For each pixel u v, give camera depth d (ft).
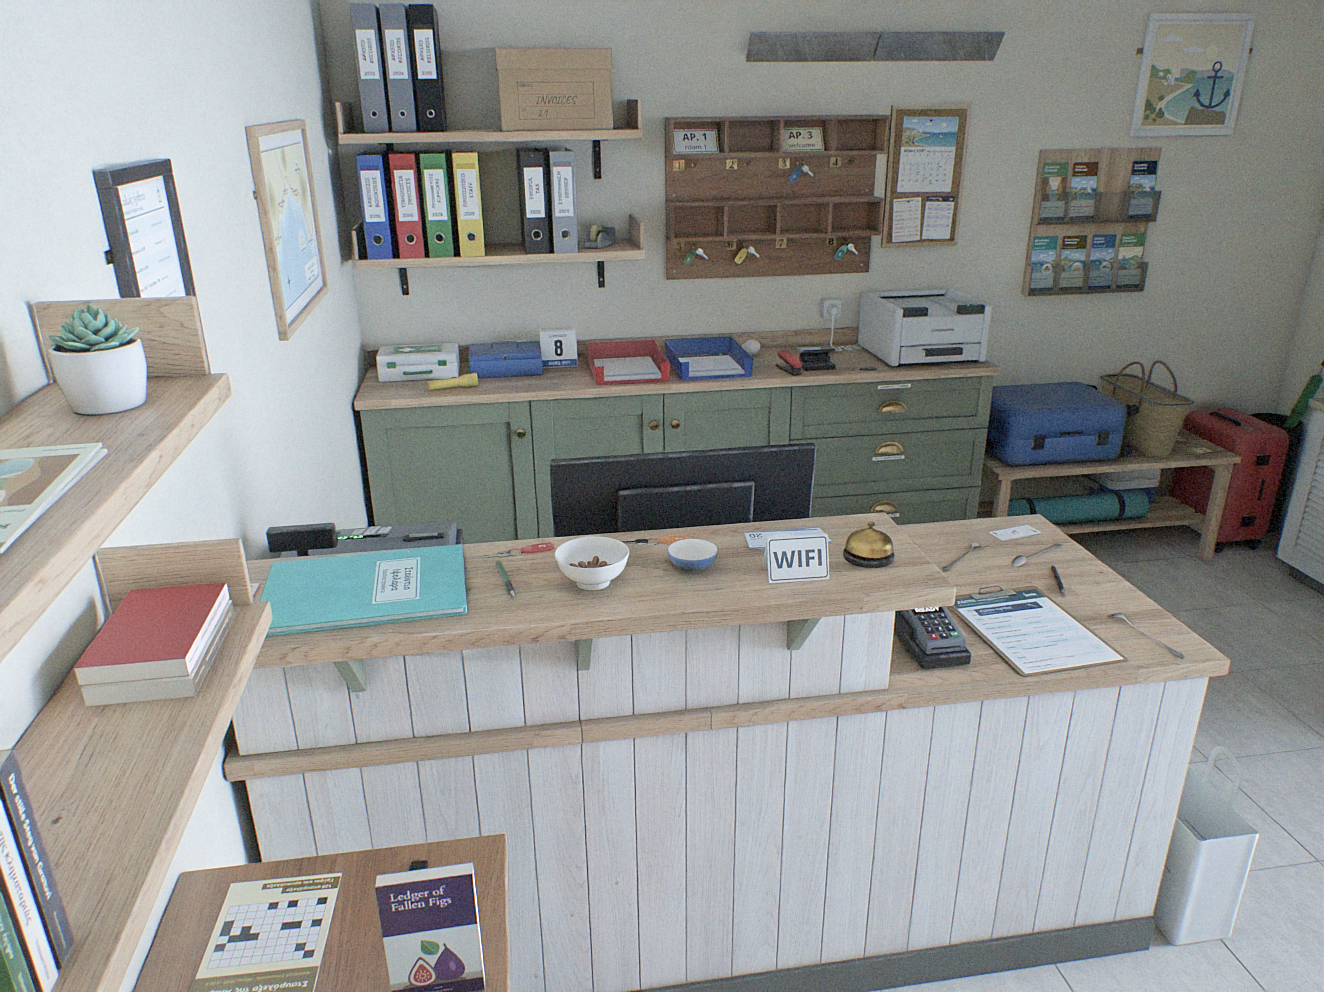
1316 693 10.130
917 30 11.291
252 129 6.790
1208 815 7.375
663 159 11.370
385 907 3.725
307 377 8.292
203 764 3.156
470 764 5.628
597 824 5.937
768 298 12.194
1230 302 13.258
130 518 4.312
